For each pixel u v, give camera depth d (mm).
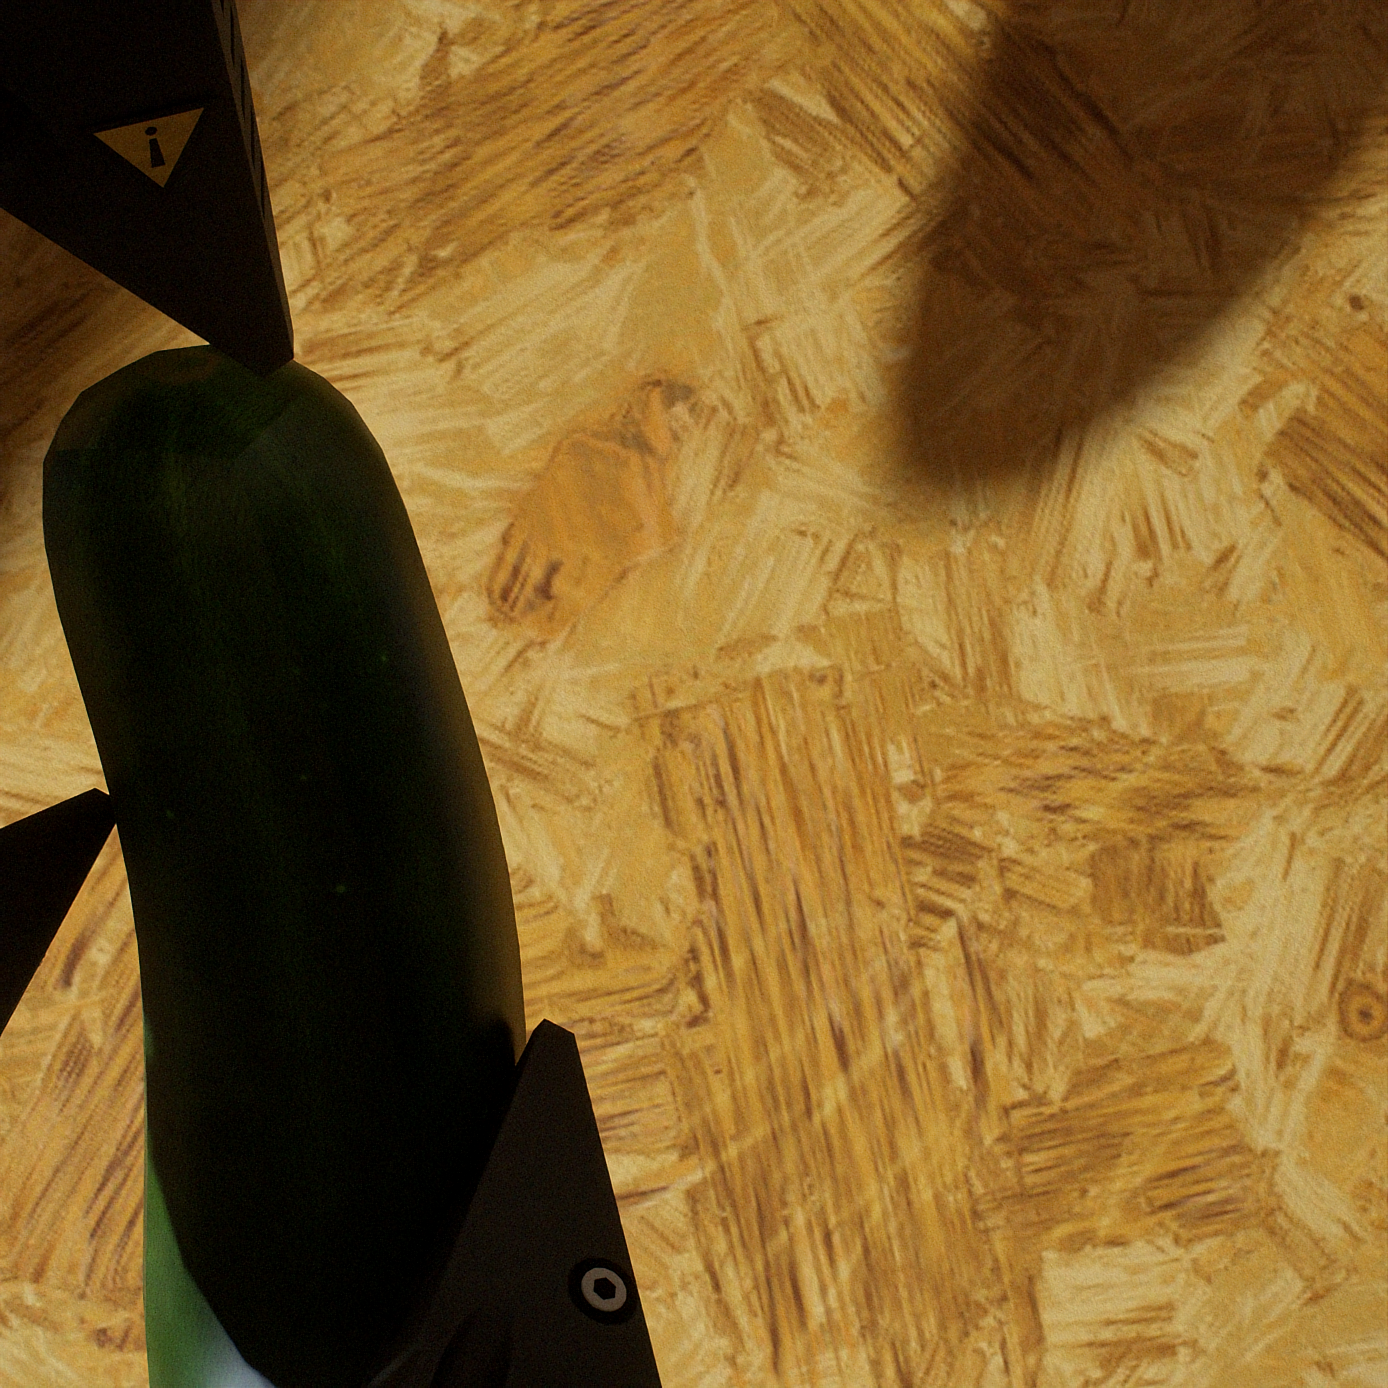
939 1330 541
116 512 402
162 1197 447
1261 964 543
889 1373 541
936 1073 543
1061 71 548
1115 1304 541
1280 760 544
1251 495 546
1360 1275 542
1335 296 547
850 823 544
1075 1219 542
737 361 546
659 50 548
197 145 360
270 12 548
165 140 358
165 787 418
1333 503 546
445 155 547
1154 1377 541
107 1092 543
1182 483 546
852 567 545
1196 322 547
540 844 544
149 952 435
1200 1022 543
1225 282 547
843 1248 542
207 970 428
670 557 545
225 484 400
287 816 416
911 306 547
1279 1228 542
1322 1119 542
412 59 548
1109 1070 543
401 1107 433
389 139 548
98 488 403
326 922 422
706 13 548
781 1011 543
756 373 546
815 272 547
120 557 403
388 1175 435
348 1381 443
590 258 547
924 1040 543
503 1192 428
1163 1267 542
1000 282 547
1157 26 548
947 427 546
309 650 407
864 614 545
